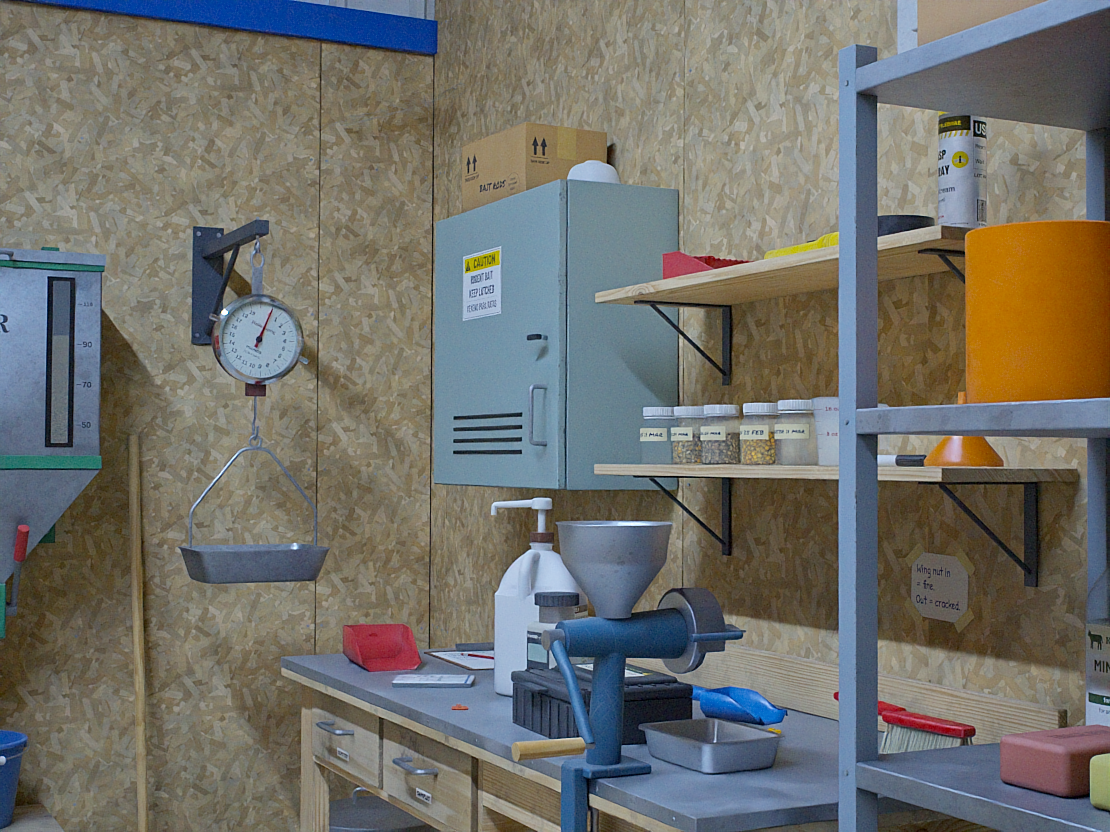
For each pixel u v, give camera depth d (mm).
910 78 1818
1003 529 2306
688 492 3095
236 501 4050
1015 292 1787
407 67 4292
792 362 2789
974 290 1840
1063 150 2213
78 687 3861
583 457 3030
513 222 3204
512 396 3193
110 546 3904
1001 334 1798
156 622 3950
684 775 2135
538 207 3101
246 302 3573
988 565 2333
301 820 3379
